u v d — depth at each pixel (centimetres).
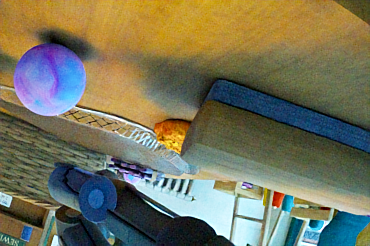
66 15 14.2
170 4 11.2
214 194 273.3
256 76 14.4
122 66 18.2
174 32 13.0
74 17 14.2
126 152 47.4
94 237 15.5
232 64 14.0
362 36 9.3
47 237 230.2
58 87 16.2
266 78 14.2
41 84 15.9
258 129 14.9
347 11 8.7
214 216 271.0
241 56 13.1
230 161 15.6
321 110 15.5
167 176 74.2
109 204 14.5
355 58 10.5
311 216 184.2
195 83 17.3
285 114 15.4
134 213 14.3
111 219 14.3
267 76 14.0
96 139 45.3
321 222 184.2
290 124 15.4
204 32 12.3
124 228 13.9
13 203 226.5
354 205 17.2
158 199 259.6
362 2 8.8
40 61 16.0
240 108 15.4
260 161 14.7
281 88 14.7
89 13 13.5
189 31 12.5
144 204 14.7
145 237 13.4
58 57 16.4
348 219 145.8
